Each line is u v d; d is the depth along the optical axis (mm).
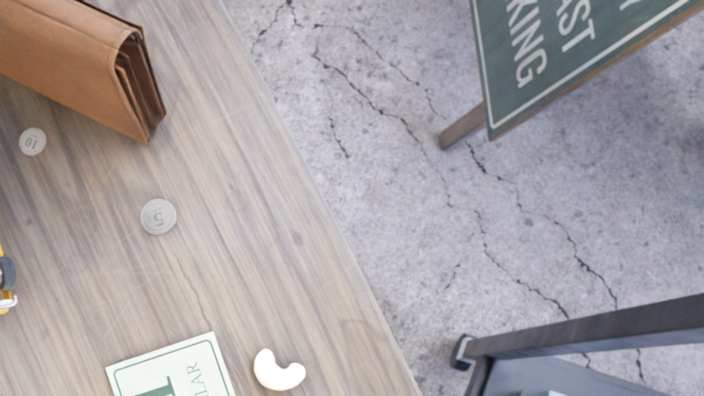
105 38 271
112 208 375
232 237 361
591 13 782
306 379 351
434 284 1199
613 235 1137
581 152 1150
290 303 353
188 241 365
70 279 379
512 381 966
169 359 363
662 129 1122
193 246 365
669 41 1121
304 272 352
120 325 372
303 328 352
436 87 1206
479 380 988
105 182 376
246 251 359
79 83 321
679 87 1117
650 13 694
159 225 367
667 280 1116
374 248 1222
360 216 1229
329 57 1247
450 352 1190
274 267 355
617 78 1139
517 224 1171
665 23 676
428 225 1203
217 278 362
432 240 1201
